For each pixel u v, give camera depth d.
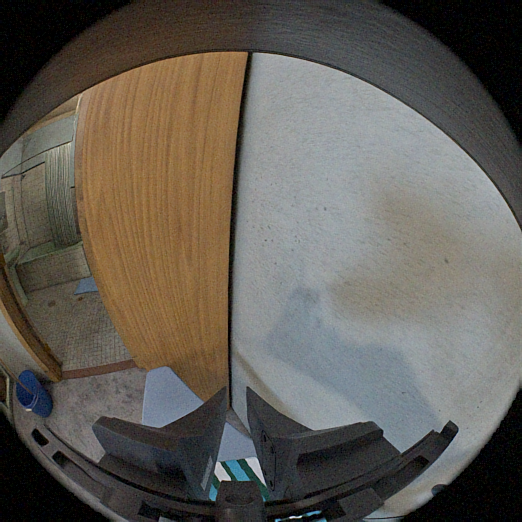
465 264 0.083
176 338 0.458
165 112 0.213
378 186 0.147
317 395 0.280
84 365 0.922
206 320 0.490
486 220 0.055
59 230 1.457
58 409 0.438
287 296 0.312
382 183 0.143
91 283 1.857
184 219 0.335
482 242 0.063
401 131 0.103
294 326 0.310
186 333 0.470
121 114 0.171
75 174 0.449
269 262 0.339
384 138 0.122
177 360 0.499
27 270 1.167
